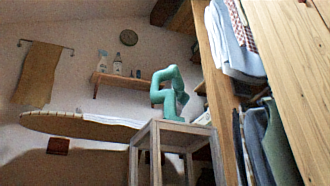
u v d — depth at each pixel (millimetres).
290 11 1443
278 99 1375
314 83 1209
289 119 1284
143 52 2827
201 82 2629
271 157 1426
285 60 1395
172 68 2038
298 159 1195
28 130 2014
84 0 2645
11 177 1805
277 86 1402
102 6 2805
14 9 2427
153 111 2442
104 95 2387
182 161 2239
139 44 2878
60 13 2671
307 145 1171
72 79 2385
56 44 2555
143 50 2844
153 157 1399
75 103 2259
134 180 1597
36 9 2519
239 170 1615
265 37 1573
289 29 1420
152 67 2744
